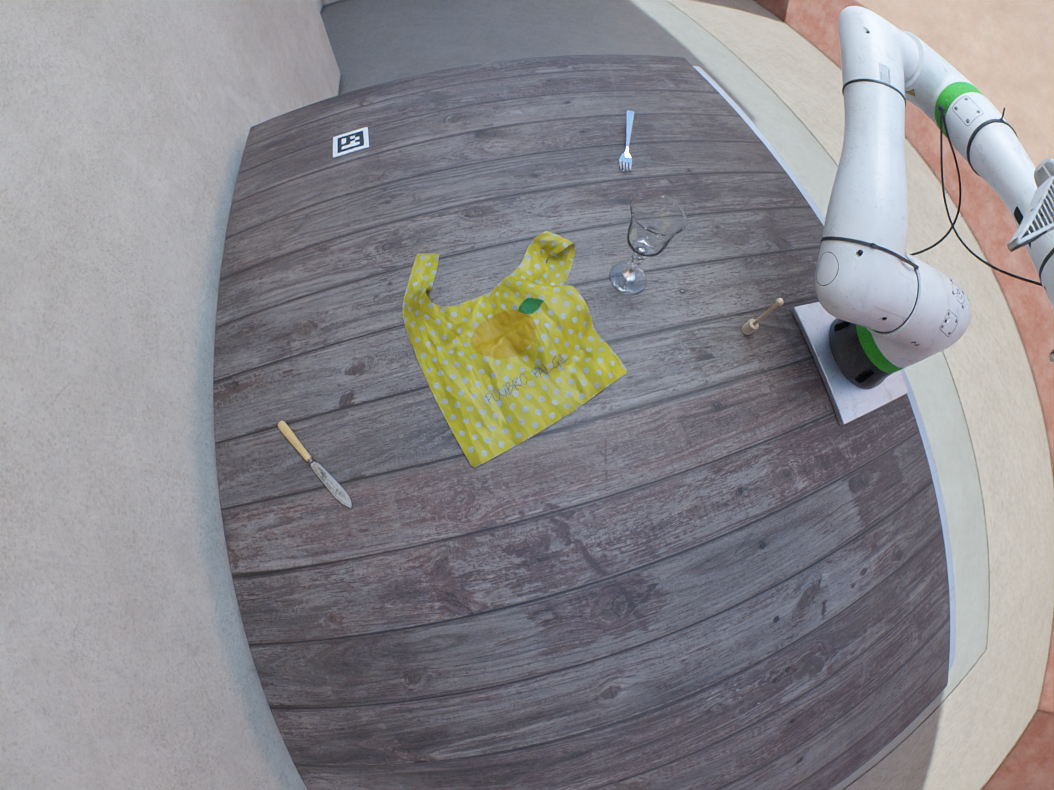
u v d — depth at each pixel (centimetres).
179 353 55.3
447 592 48.9
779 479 53.8
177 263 56.2
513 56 202.6
